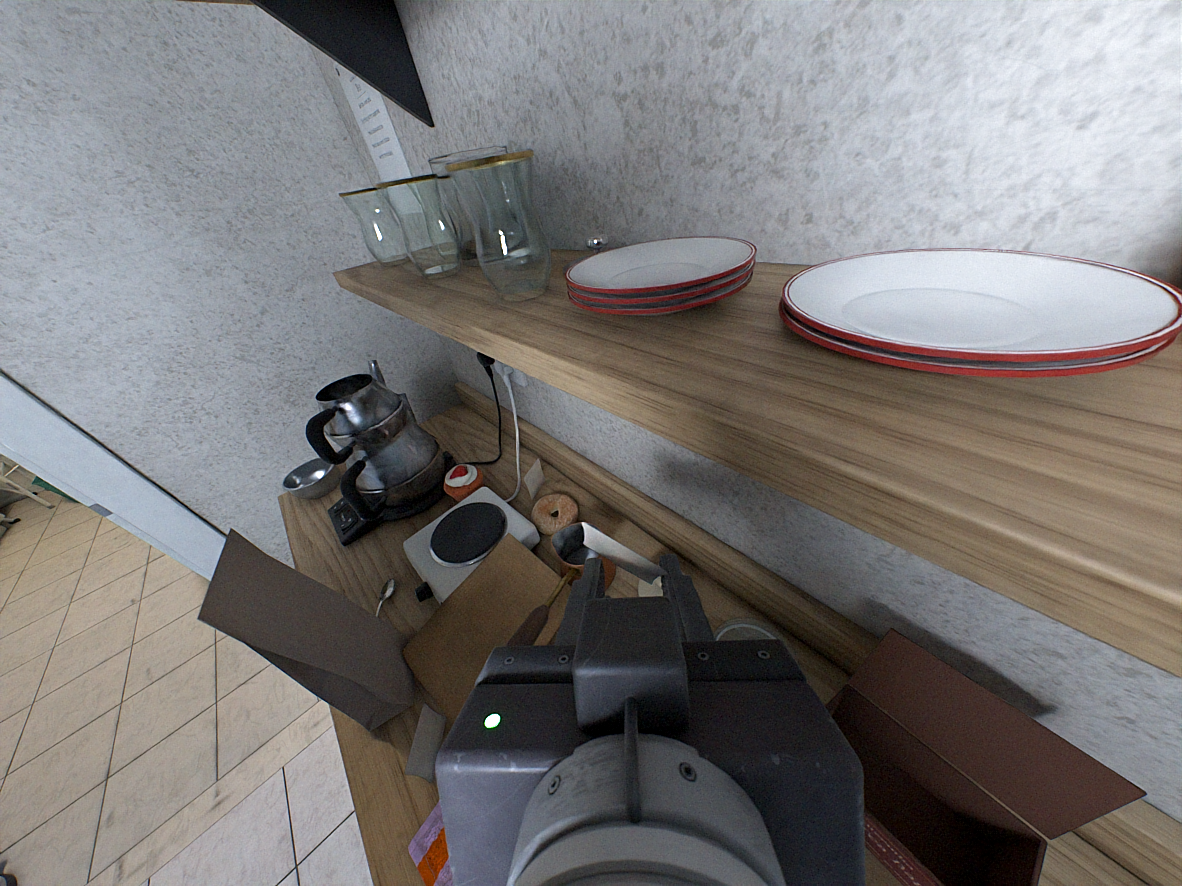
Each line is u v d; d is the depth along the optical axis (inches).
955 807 12.03
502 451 32.00
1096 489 3.31
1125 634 2.93
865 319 5.88
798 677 4.42
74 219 20.44
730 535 18.52
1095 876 10.97
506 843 3.76
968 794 11.27
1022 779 10.09
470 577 19.89
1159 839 9.96
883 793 12.80
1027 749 9.86
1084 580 2.94
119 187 21.01
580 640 4.24
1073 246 6.44
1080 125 5.79
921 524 3.67
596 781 3.14
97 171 20.33
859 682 13.00
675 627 4.35
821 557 14.77
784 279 8.89
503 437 33.67
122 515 26.08
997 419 4.18
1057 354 3.77
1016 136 6.27
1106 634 3.03
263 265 26.27
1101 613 2.97
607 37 10.23
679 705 3.75
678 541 20.76
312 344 30.03
